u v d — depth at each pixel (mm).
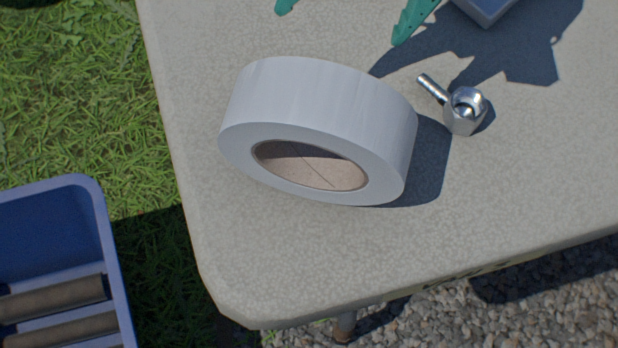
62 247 1192
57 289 1217
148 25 583
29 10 1436
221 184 542
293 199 540
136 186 1328
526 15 591
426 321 1265
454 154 552
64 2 1442
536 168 550
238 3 589
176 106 561
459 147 554
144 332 1245
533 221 537
